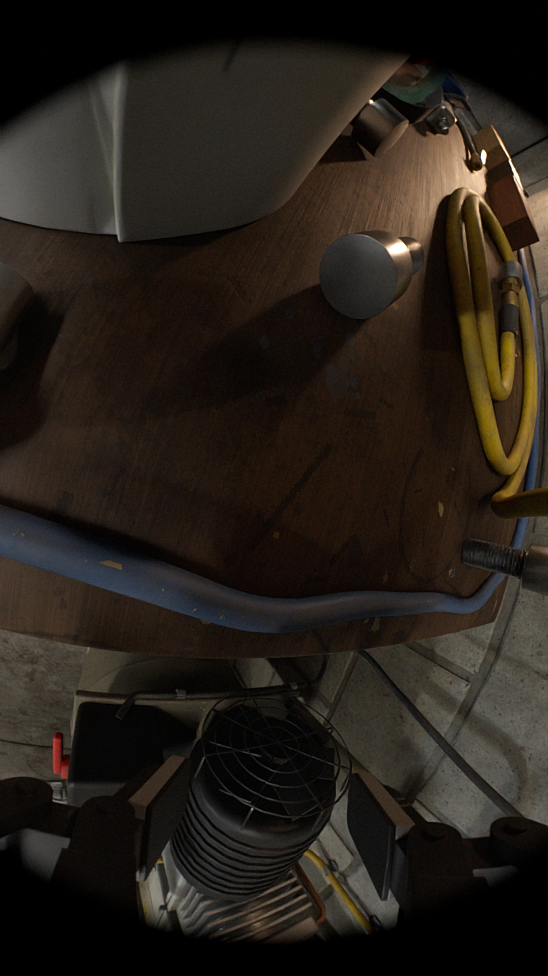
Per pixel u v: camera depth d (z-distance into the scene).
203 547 0.077
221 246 0.069
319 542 0.097
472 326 0.130
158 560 0.065
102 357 0.058
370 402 0.104
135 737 0.169
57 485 0.056
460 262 0.125
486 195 0.209
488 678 0.235
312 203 0.083
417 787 0.233
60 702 0.728
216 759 0.179
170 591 0.061
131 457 0.065
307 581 0.096
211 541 0.078
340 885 0.197
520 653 0.217
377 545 0.114
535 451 0.234
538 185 0.250
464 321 0.132
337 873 0.222
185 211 0.052
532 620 0.220
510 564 0.129
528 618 0.224
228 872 0.110
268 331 0.080
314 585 0.098
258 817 0.130
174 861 0.133
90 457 0.060
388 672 0.353
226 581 0.081
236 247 0.071
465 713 0.240
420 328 0.120
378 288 0.073
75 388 0.056
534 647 0.207
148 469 0.067
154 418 0.067
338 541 0.102
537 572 0.110
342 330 0.094
